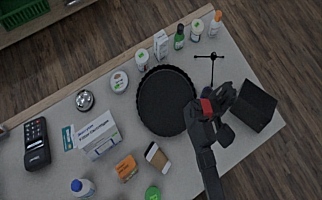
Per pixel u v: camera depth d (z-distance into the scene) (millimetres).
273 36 2222
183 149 928
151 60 1058
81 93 930
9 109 1914
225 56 1076
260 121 891
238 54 1081
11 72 2025
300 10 2335
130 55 1064
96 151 841
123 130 947
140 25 2224
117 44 2147
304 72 2100
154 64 1052
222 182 1766
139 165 903
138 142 933
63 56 2091
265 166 1814
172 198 866
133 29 2207
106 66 1042
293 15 2312
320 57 2157
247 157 1833
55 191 864
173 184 883
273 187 1763
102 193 866
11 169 886
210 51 1082
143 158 912
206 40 1102
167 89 1011
